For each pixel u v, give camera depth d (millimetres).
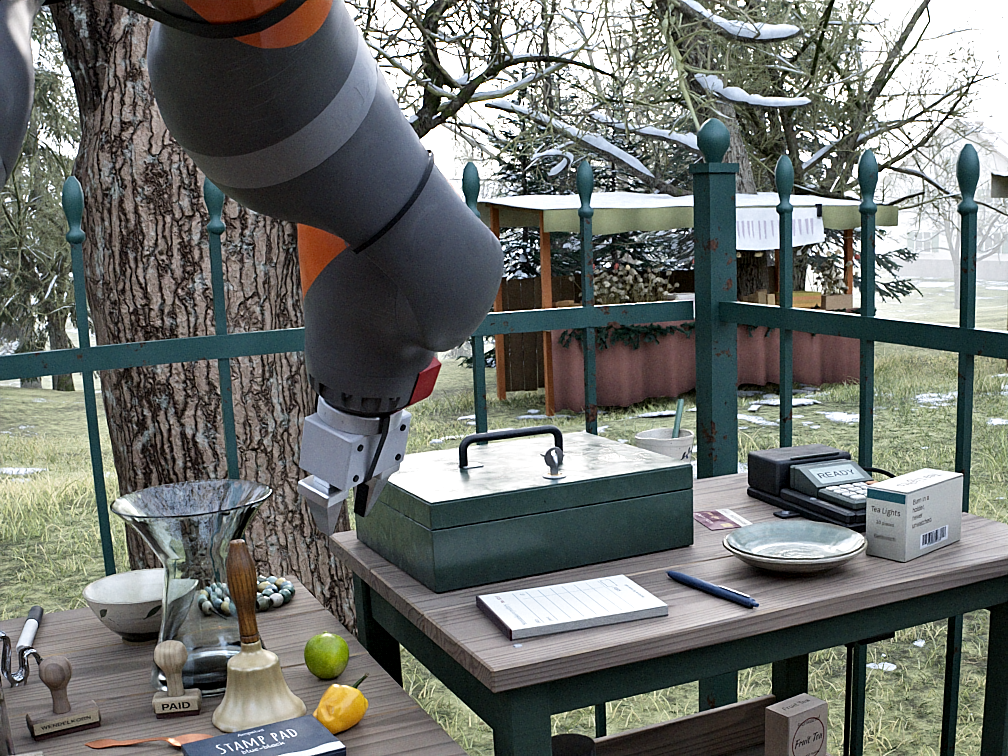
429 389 969
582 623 1051
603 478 1230
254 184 723
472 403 12153
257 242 2527
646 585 1172
